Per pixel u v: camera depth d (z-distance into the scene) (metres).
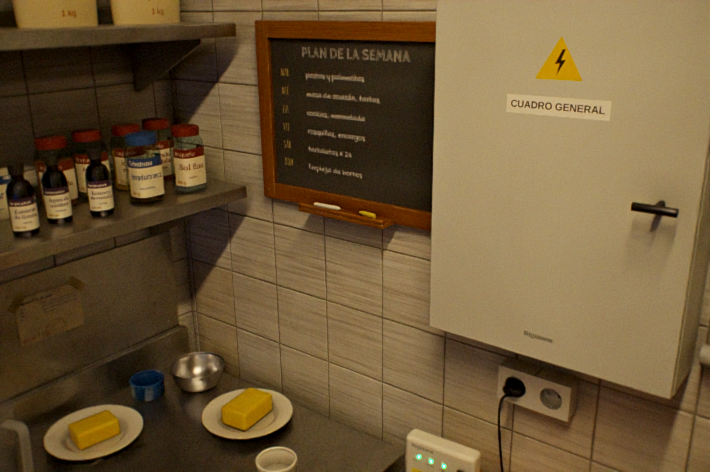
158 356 1.751
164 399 1.640
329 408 1.616
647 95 0.894
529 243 1.052
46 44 1.118
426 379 1.409
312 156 1.426
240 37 1.477
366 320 1.469
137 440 1.487
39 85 1.407
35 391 1.508
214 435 1.501
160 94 1.639
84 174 1.417
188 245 1.783
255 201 1.583
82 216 1.318
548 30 0.950
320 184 1.432
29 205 1.195
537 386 1.205
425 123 1.240
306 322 1.585
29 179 1.428
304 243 1.522
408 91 1.244
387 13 1.241
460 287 1.151
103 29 1.191
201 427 1.530
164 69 1.498
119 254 1.627
